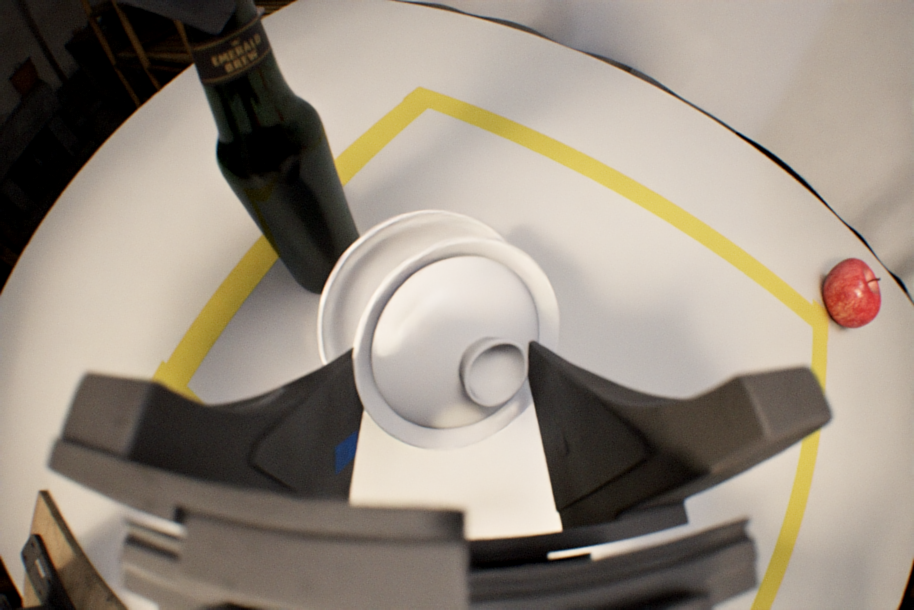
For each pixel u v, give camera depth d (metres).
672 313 0.277
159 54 0.745
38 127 0.890
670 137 0.372
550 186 0.315
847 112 0.269
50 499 0.146
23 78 0.591
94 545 0.147
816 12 0.193
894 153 0.240
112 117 1.470
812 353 0.278
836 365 0.277
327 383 0.097
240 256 0.261
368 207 0.289
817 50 0.235
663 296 0.282
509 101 0.361
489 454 0.225
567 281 0.278
